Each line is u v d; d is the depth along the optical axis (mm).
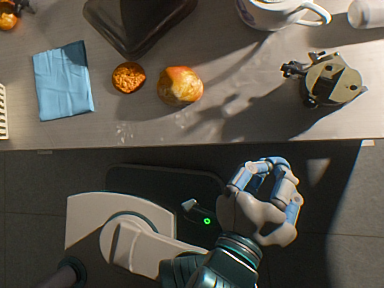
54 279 891
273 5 680
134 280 935
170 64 889
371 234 1245
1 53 1162
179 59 881
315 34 753
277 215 526
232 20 838
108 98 953
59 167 1876
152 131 880
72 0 1066
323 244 1303
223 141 800
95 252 998
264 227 531
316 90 678
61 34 1062
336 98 646
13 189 1988
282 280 1341
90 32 1016
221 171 1506
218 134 808
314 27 756
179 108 859
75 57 1018
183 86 809
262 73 788
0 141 1099
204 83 842
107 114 946
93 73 988
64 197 1830
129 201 979
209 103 829
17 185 1980
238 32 827
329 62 693
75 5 1057
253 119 780
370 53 703
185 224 1319
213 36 852
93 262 996
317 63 712
